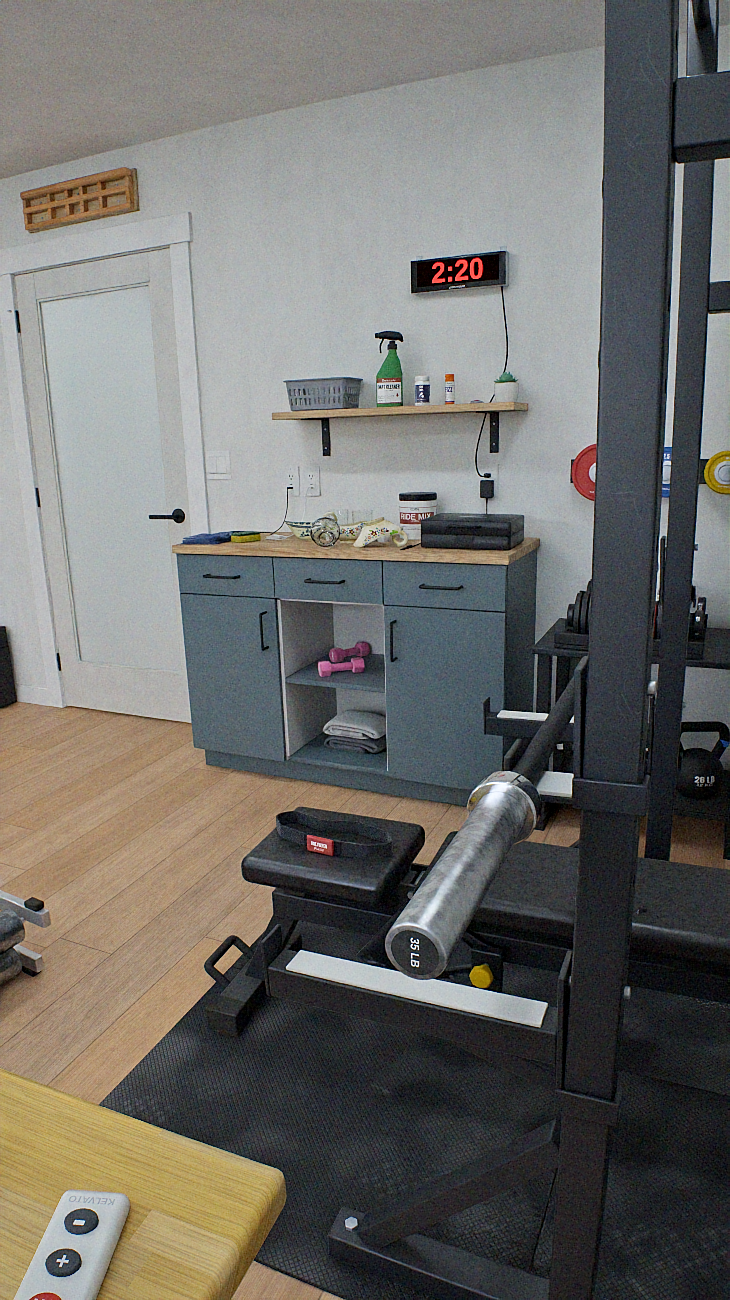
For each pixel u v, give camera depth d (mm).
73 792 3038
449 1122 1500
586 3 2116
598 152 2456
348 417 3007
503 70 2502
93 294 3369
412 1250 1200
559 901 1450
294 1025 1775
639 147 691
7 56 2292
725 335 2448
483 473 2869
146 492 3514
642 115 683
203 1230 384
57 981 1951
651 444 753
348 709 3346
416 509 2843
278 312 3034
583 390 2663
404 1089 1585
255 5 2094
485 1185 1082
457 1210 1116
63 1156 428
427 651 2658
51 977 1966
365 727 2999
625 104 686
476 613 2555
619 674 821
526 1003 1016
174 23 2169
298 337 3028
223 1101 1566
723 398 2496
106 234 3227
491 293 2702
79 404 3544
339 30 2253
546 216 2568
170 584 3587
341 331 2953
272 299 3031
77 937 2130
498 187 2604
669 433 2588
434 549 2628
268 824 2745
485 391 2796
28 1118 454
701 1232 1251
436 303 2786
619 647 814
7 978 1899
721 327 2446
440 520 2611
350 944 2062
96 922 2198
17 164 3229
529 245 2613
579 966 925
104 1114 457
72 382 3530
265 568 2832
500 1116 1509
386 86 2653
